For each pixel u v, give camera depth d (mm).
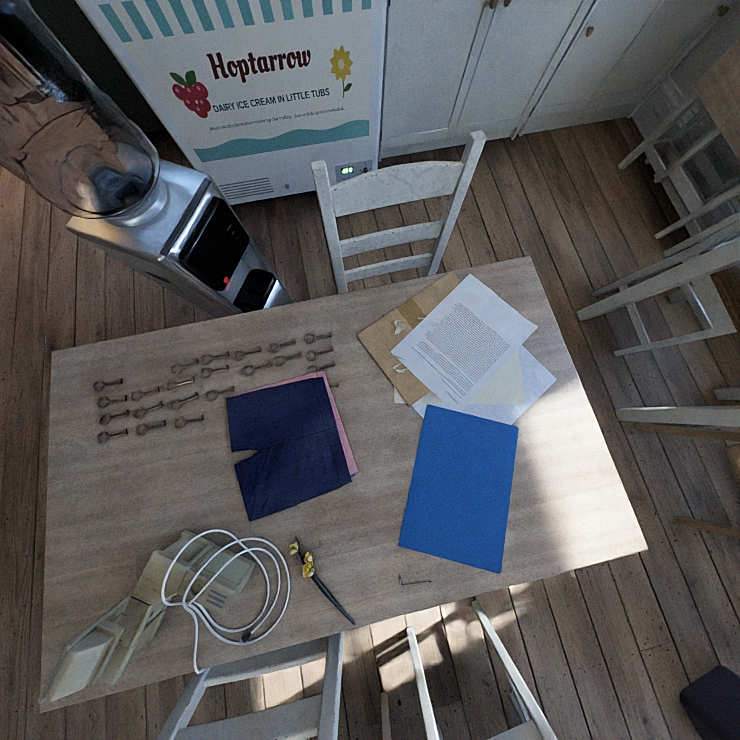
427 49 1079
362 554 444
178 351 519
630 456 1195
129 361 514
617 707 998
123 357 515
